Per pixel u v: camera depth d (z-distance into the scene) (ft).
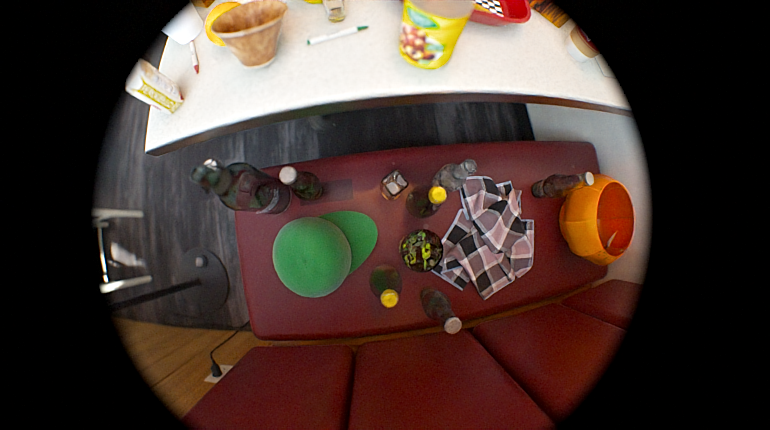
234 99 0.980
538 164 1.923
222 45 0.904
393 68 0.982
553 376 0.884
